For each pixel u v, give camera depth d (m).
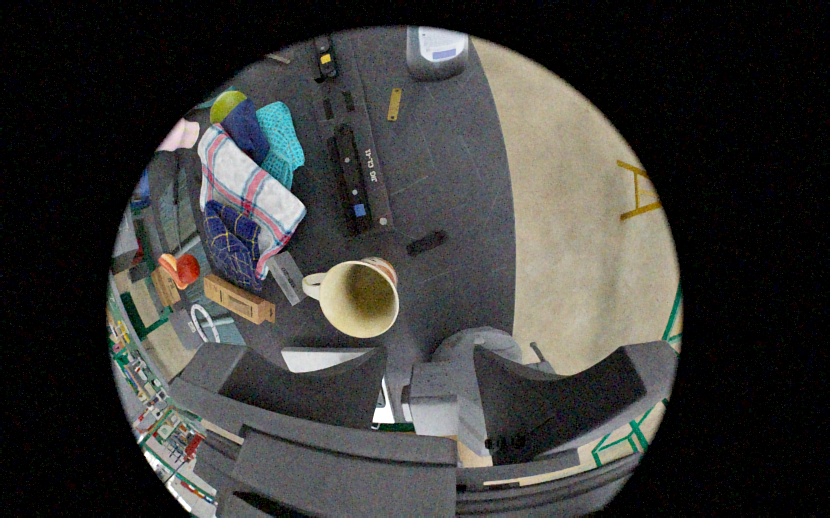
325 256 0.290
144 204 0.963
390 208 0.247
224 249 0.219
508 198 0.217
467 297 0.288
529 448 0.053
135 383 1.963
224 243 0.216
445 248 0.261
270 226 0.240
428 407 0.247
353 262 0.202
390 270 0.254
